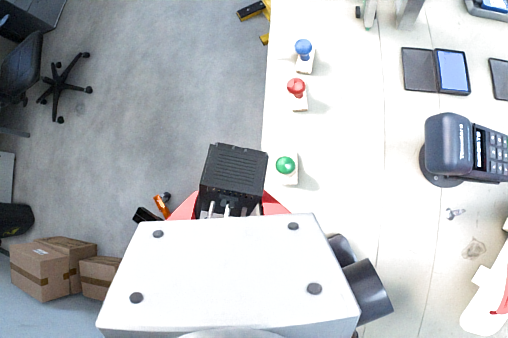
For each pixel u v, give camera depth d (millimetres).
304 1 511
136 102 1684
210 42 1589
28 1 1618
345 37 485
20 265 1279
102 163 1716
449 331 394
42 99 1851
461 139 274
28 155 1952
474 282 380
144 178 1621
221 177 200
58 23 2039
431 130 299
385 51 465
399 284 430
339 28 489
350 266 334
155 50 1687
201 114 1560
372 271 304
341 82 482
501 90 399
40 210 1861
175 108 1606
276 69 514
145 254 131
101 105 1762
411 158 443
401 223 439
